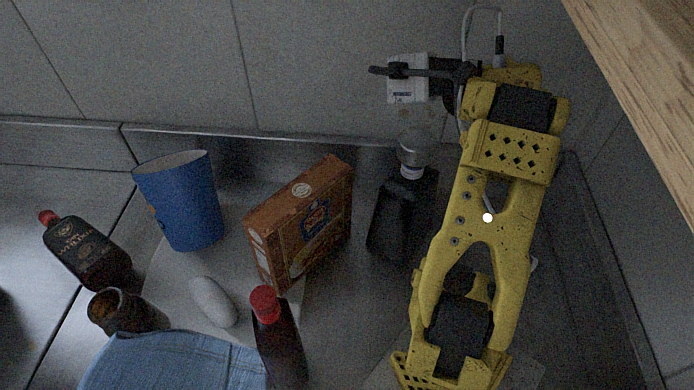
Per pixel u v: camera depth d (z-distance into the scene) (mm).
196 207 462
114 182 596
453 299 245
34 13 435
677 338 332
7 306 468
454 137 528
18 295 477
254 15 419
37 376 419
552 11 391
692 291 321
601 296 415
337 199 457
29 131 556
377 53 442
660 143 98
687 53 95
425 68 283
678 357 330
